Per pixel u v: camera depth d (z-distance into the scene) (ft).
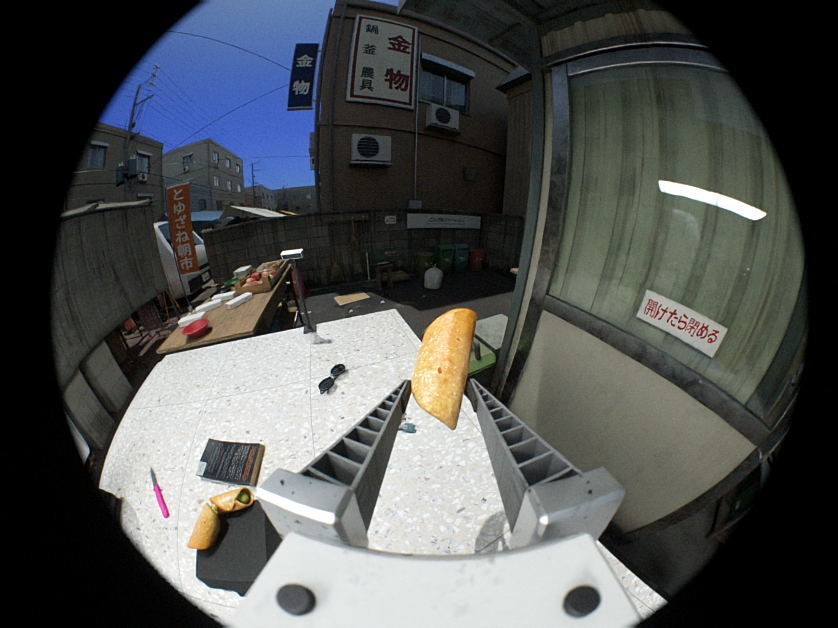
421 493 1.028
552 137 2.011
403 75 9.596
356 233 11.699
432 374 0.414
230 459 0.892
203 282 10.023
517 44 1.970
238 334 2.576
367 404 1.696
